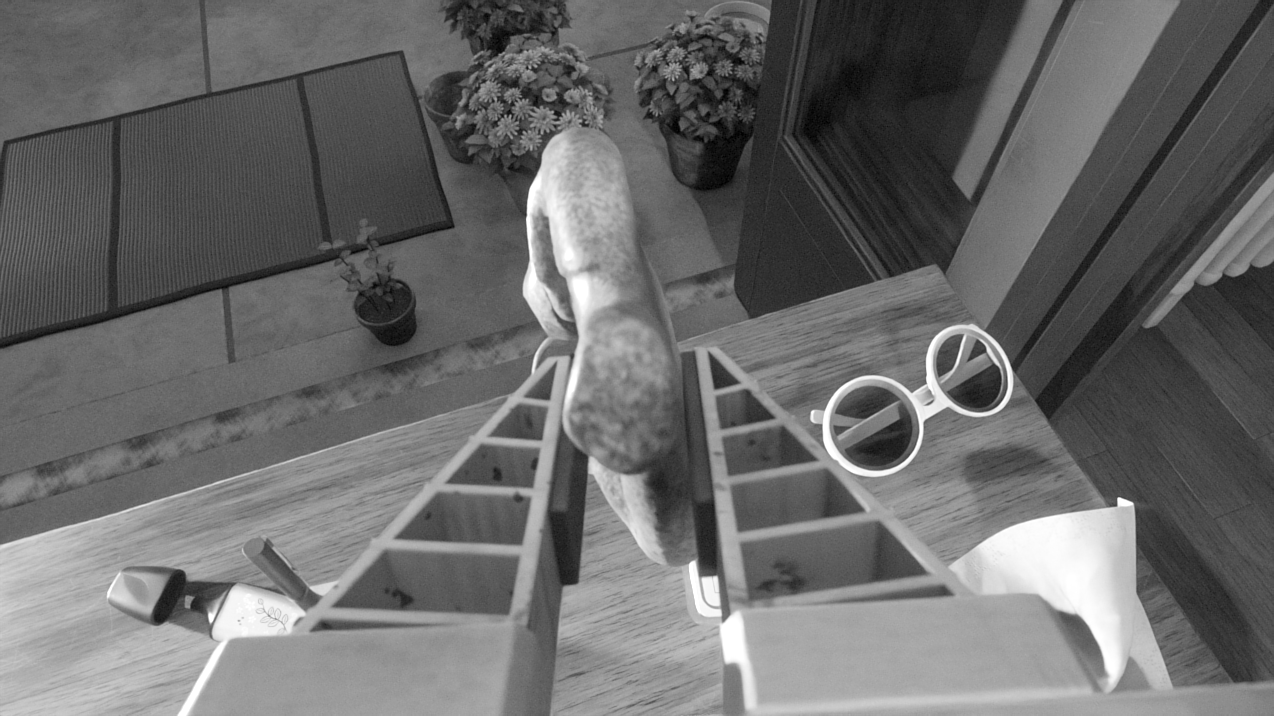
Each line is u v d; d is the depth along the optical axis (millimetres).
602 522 492
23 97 1885
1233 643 1179
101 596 468
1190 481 1321
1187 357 1455
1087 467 1337
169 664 447
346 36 1995
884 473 501
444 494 85
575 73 1428
